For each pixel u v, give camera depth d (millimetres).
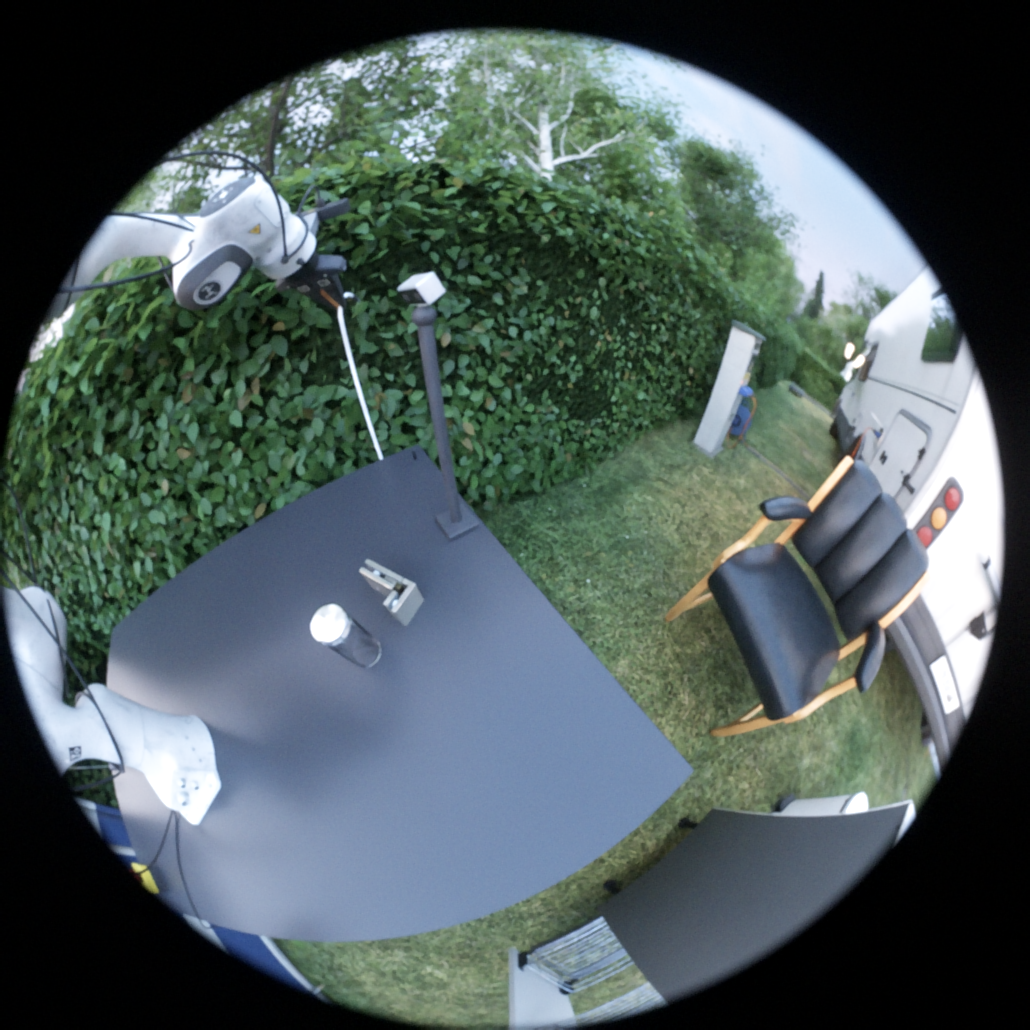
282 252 169
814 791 347
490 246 584
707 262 830
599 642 1053
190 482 464
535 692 329
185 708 235
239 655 330
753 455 1979
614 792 233
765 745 630
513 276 693
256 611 389
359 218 316
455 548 480
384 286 543
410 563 461
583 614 1138
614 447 1811
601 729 290
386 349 661
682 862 305
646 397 1498
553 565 1301
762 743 638
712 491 1630
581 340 1005
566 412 1238
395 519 526
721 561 768
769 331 1893
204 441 467
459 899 136
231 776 190
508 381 980
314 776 233
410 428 903
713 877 178
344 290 492
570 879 441
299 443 711
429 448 933
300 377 593
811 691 398
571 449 1403
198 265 89
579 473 1604
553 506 1495
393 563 461
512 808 230
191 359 325
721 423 1706
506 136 1445
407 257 511
